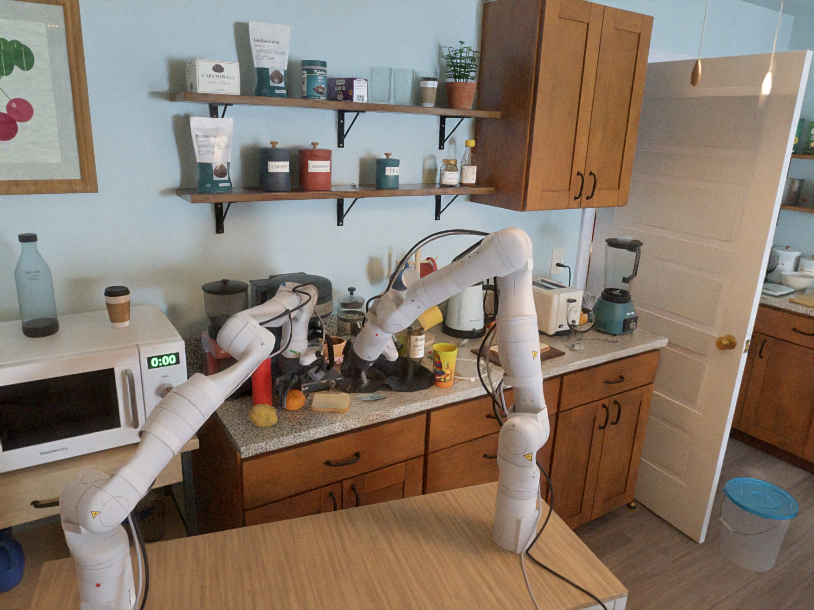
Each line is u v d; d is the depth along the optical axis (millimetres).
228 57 1801
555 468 2283
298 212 2062
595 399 2304
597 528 2655
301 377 1692
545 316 2370
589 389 2265
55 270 1701
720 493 2953
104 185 1711
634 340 2391
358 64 2036
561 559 1351
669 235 2551
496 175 2303
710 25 3010
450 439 1922
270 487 1593
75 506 991
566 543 1405
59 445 1440
